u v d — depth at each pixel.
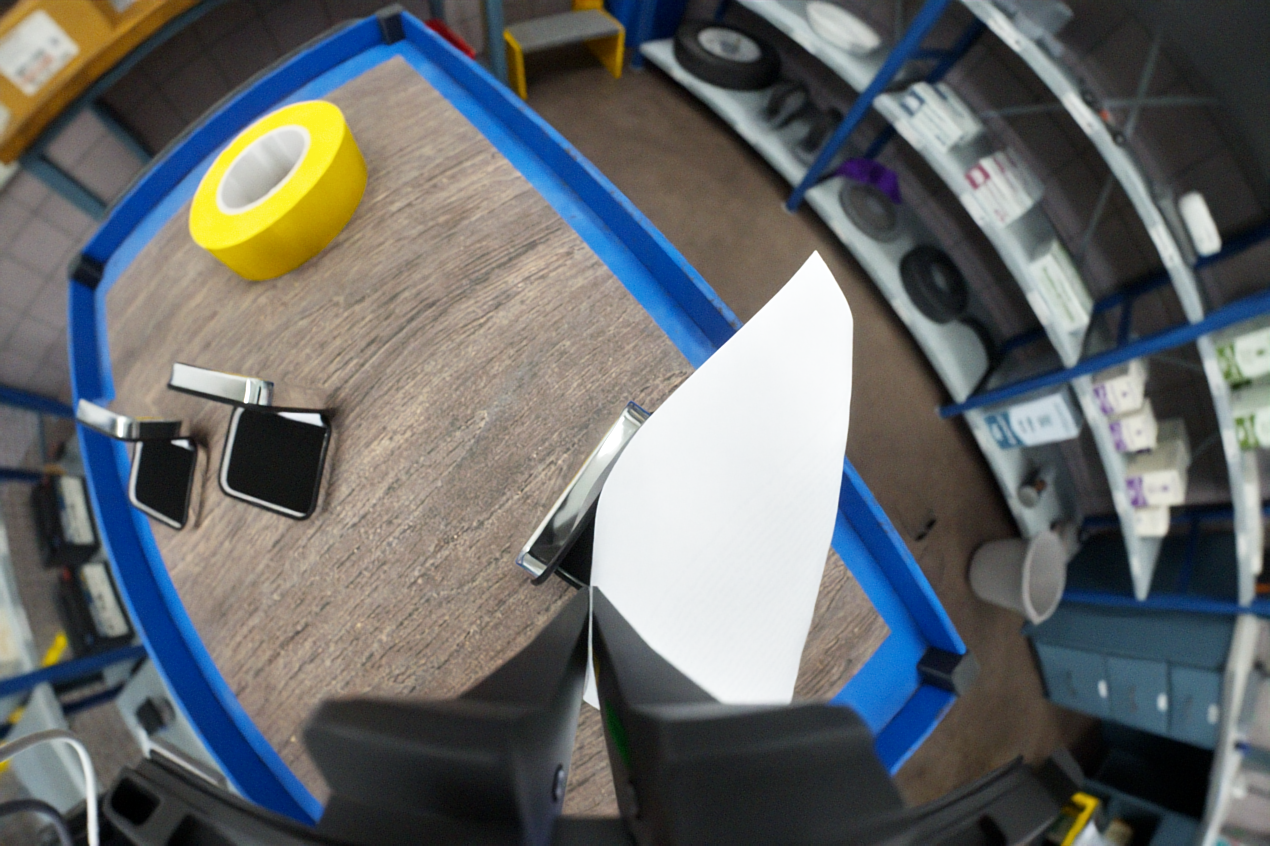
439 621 0.207
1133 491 0.682
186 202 0.212
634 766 0.058
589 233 0.260
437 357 0.230
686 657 0.174
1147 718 0.591
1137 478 0.660
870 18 0.829
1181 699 0.458
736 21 1.204
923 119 0.722
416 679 0.199
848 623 0.241
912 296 1.133
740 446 0.174
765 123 1.160
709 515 0.175
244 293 0.214
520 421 0.232
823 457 0.184
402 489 0.216
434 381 0.228
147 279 0.197
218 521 0.190
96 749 0.511
